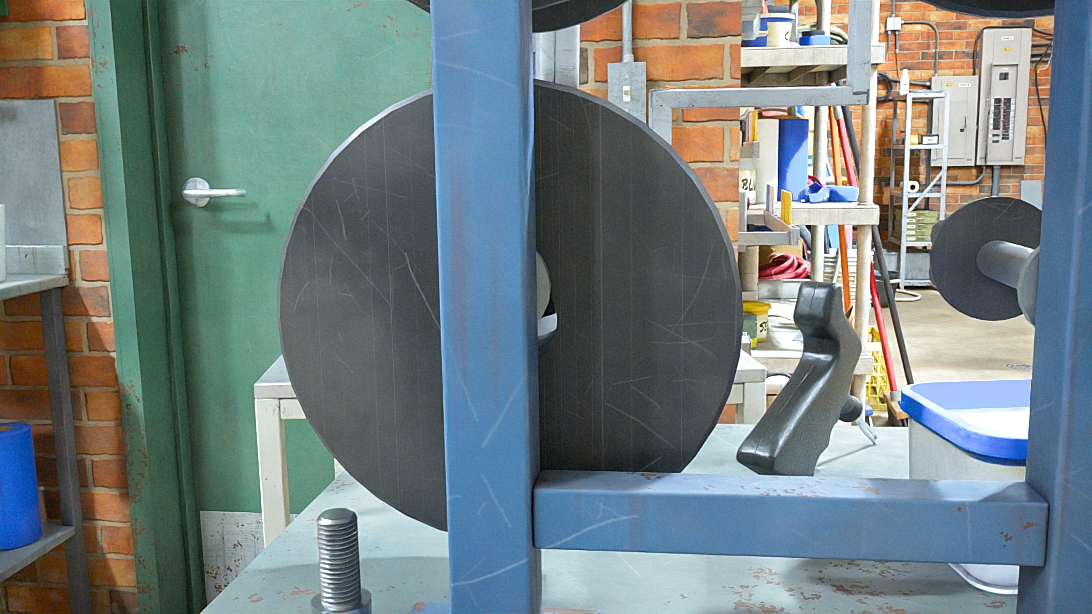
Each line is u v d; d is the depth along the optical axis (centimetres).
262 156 212.3
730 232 186.7
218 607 52.6
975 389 61.6
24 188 203.5
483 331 44.1
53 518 215.7
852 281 462.9
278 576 56.4
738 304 47.6
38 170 202.4
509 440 44.8
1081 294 40.5
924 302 680.1
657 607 51.8
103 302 205.9
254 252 216.0
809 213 274.1
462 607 46.4
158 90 210.3
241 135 212.1
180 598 223.4
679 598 52.8
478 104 42.5
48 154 201.6
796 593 53.1
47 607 219.6
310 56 207.4
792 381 70.1
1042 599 43.5
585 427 49.5
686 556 58.2
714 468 74.0
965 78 768.7
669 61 183.2
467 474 45.3
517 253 43.3
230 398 222.3
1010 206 55.3
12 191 203.9
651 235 47.5
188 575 225.9
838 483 45.6
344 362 50.6
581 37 184.5
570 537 45.7
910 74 783.3
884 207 802.3
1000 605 51.3
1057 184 42.0
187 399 223.7
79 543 210.7
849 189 289.2
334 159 49.0
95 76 197.0
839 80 334.7
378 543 60.9
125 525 213.6
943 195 721.2
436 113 42.9
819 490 44.7
